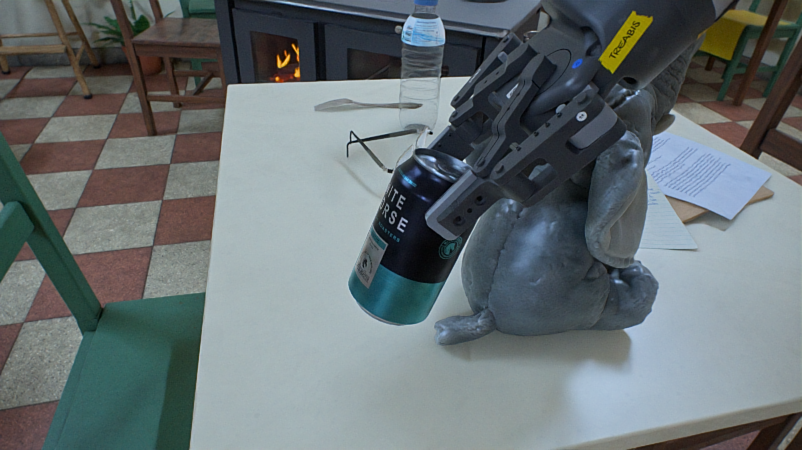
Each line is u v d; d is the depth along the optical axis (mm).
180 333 844
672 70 430
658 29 236
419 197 285
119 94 2837
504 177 241
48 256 777
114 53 3212
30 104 2668
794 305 521
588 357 450
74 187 2032
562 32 276
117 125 2512
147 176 2129
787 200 698
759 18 3156
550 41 283
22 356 1344
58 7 3013
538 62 260
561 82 249
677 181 702
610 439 387
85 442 681
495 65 329
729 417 411
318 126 821
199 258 1709
